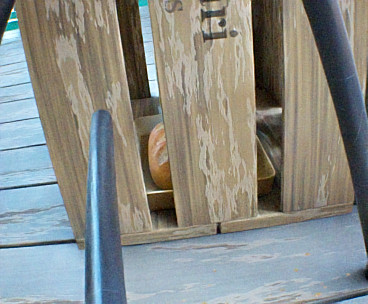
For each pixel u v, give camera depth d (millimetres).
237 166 416
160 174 496
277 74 691
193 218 441
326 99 390
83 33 339
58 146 387
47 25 332
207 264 416
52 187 576
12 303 380
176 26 345
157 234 447
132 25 735
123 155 398
